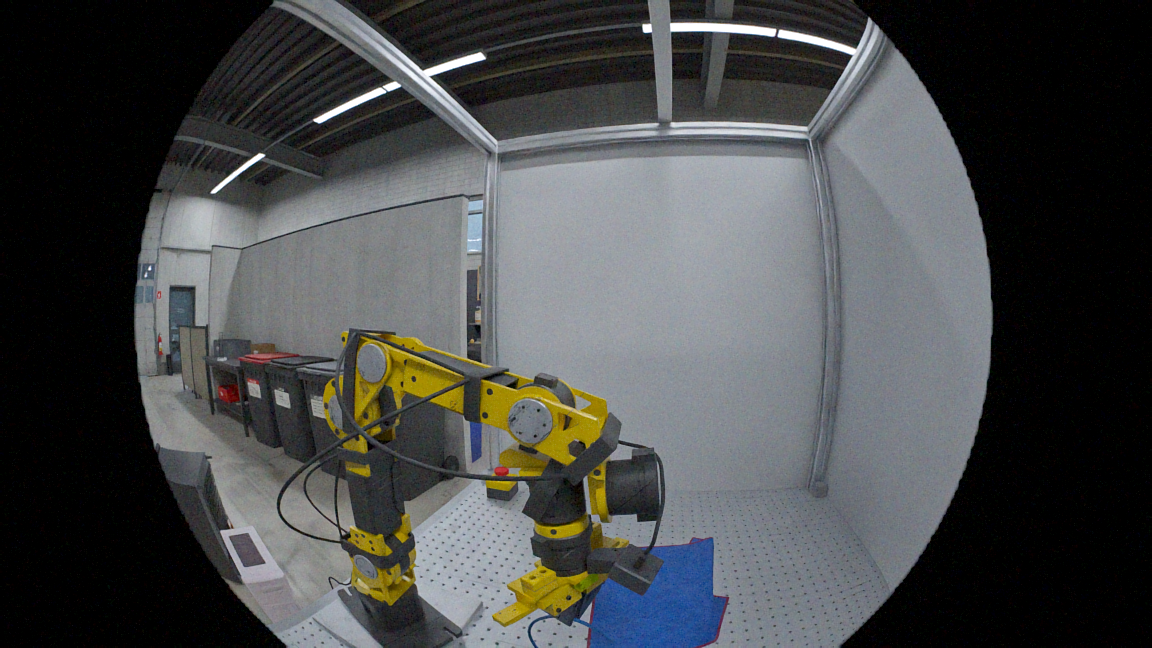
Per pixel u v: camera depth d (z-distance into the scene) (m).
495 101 5.568
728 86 4.602
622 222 0.971
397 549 0.393
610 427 0.339
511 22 3.620
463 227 2.879
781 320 0.864
